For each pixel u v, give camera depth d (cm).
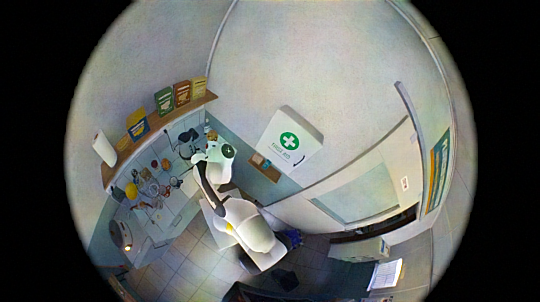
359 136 51.9
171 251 69.8
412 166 30.2
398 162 38.2
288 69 48.7
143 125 30.4
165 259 54.5
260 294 67.5
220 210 30.4
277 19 27.4
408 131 25.6
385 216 64.0
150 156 58.5
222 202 31.6
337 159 68.7
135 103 23.3
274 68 51.3
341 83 40.8
